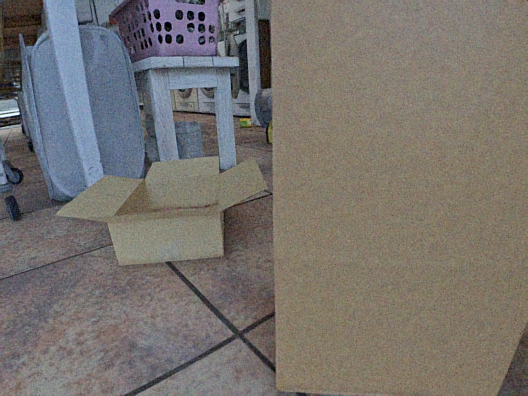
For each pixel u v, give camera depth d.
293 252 0.298
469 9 0.201
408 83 0.228
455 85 0.221
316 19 0.226
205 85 1.200
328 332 0.322
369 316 0.305
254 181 0.702
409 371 0.324
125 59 1.030
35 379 0.373
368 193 0.264
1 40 0.782
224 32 3.447
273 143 0.266
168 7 1.018
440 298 0.285
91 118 0.881
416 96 0.230
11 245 0.748
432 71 0.221
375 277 0.288
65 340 0.445
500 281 0.269
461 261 0.268
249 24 2.654
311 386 0.355
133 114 1.101
